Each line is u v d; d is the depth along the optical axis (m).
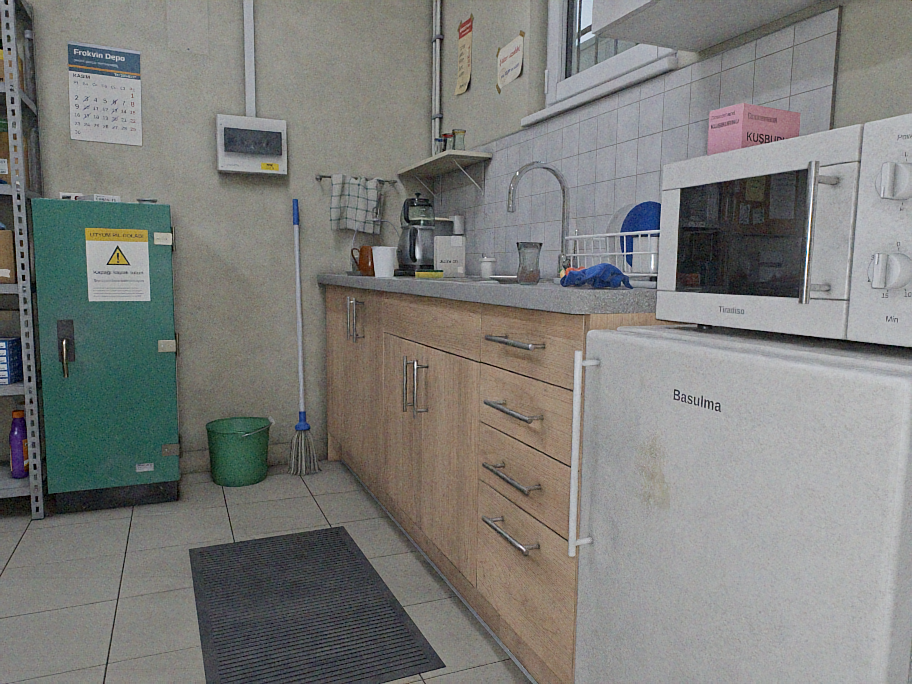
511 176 2.561
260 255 3.052
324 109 3.091
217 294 2.998
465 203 2.969
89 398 2.447
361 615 1.804
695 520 0.892
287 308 3.124
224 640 1.677
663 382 0.942
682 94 1.697
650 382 0.968
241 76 2.938
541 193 2.357
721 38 1.552
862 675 0.680
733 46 1.554
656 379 0.956
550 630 1.317
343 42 3.091
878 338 0.771
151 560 2.135
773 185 0.907
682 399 0.908
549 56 2.372
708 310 1.014
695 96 1.655
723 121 1.035
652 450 0.969
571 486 1.091
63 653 1.621
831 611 0.710
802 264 0.810
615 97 1.951
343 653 1.625
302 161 3.078
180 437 2.611
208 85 2.891
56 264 2.360
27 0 2.612
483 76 2.784
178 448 2.582
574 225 2.170
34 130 2.655
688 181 1.044
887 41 1.223
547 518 1.313
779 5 1.357
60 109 2.692
